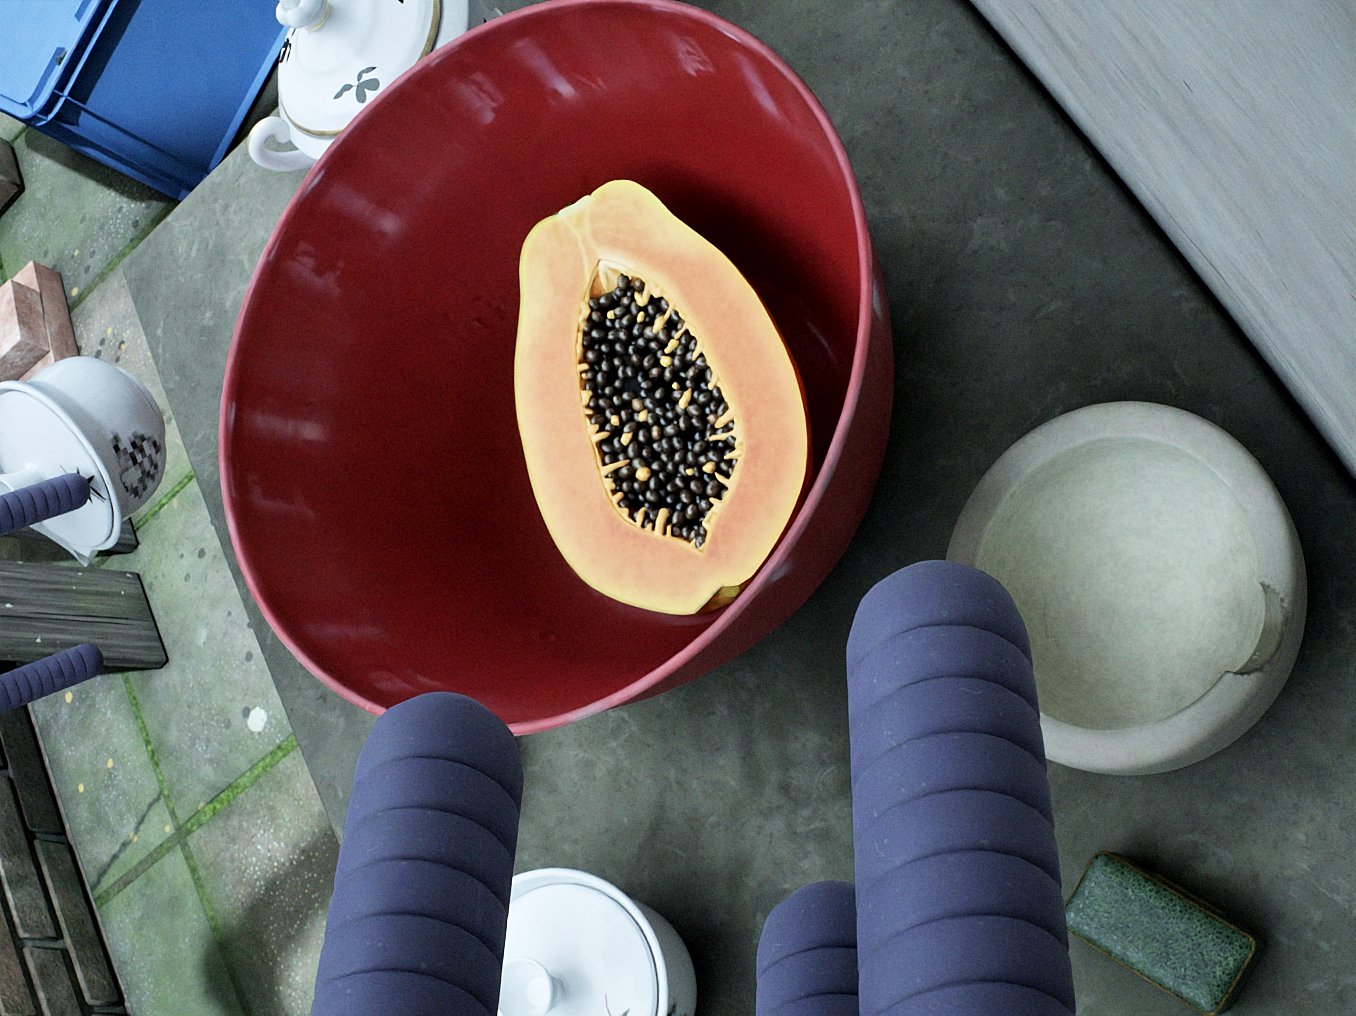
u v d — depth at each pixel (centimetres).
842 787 67.8
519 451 77.6
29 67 203.5
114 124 210.8
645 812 71.9
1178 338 65.2
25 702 76.2
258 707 199.7
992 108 71.7
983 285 70.0
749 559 65.9
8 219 250.6
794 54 77.5
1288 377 57.2
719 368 67.5
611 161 72.7
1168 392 65.0
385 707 60.9
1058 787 63.5
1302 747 59.1
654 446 69.2
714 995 68.3
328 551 69.7
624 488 68.9
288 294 70.7
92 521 76.6
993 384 68.8
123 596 210.3
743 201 72.0
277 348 70.7
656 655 70.7
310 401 71.8
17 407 75.0
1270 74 18.6
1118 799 62.2
